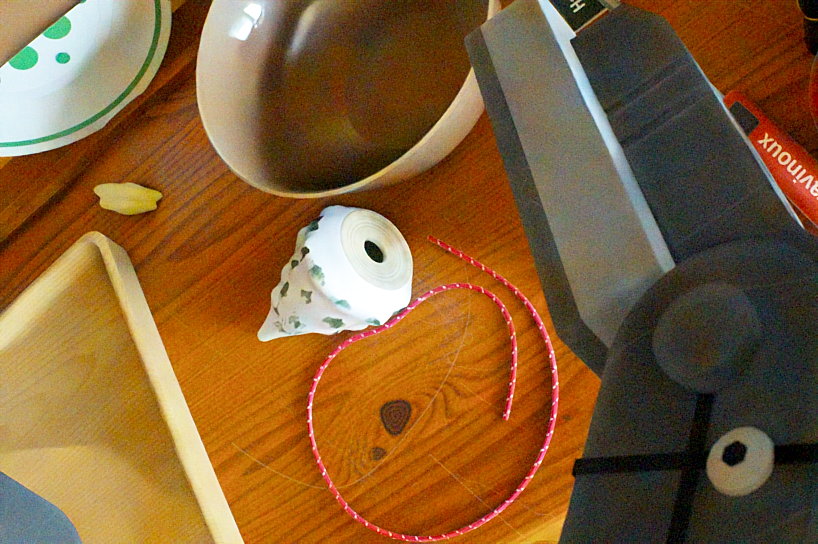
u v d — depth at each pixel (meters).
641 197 0.066
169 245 0.770
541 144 0.070
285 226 0.721
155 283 0.768
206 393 0.723
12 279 0.850
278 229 0.723
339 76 0.713
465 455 0.619
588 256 0.061
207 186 0.764
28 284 0.839
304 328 0.654
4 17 0.446
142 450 0.728
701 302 0.050
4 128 0.797
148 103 0.804
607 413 0.052
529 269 0.625
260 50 0.697
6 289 0.851
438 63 0.679
